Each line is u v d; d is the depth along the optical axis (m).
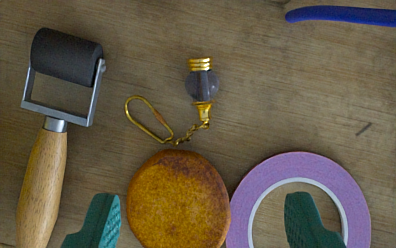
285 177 0.293
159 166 0.284
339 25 0.289
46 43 0.263
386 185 0.299
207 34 0.291
